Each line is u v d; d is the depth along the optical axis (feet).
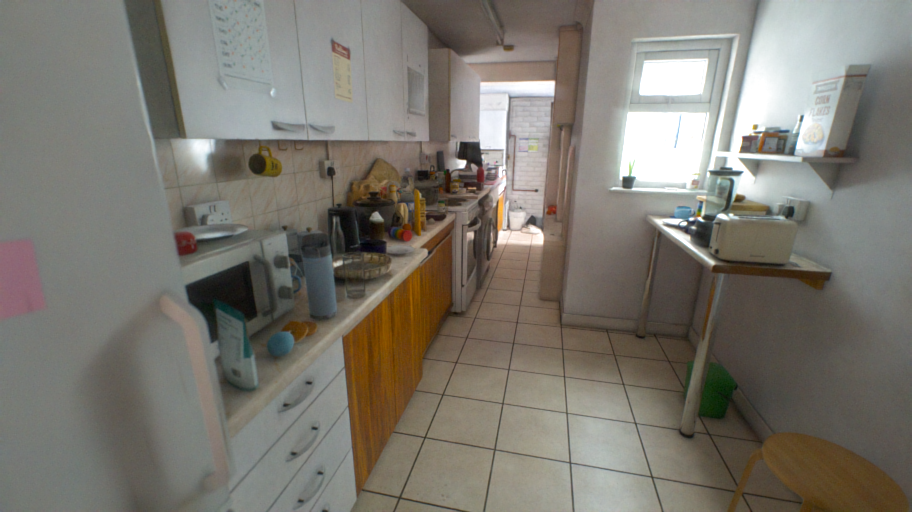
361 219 7.048
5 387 1.293
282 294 3.719
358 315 4.088
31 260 1.331
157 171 1.745
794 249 5.717
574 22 10.417
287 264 3.670
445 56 10.494
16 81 1.264
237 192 4.885
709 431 6.327
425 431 6.274
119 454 1.671
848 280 4.678
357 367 4.451
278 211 5.667
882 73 4.413
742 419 6.608
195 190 4.296
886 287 4.161
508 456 5.790
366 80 5.856
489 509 4.952
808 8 5.806
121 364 1.652
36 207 1.337
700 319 8.797
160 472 1.866
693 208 8.562
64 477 1.477
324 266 3.666
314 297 3.721
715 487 5.298
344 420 4.231
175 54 2.881
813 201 5.389
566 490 5.232
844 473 3.728
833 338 4.846
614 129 8.454
